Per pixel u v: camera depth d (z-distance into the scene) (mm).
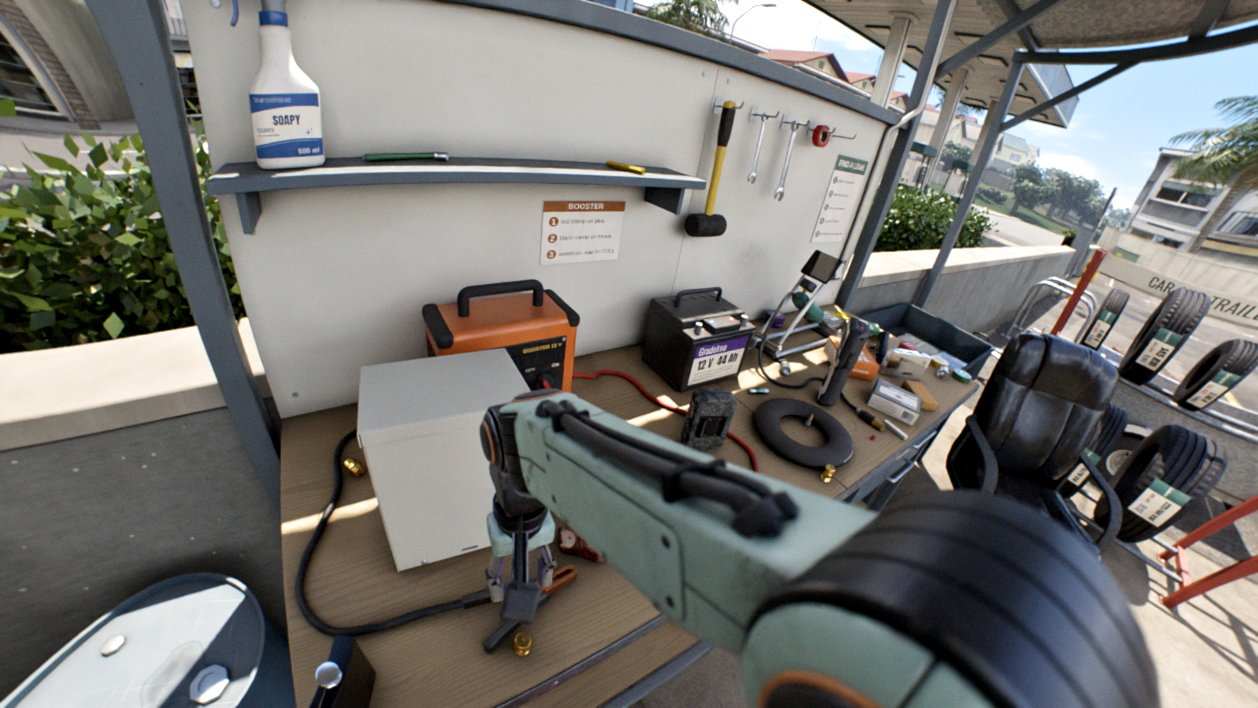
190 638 637
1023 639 50
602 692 1015
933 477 2256
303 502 615
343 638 387
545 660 494
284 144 485
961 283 2921
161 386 625
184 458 691
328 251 666
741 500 107
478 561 595
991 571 62
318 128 507
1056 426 1439
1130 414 2314
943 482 2229
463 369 588
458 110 671
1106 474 2348
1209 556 1899
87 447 574
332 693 340
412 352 848
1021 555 65
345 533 588
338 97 563
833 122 1198
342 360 771
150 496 676
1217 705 1252
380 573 549
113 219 758
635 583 146
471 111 683
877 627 59
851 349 981
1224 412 2358
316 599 496
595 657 510
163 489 687
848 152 1311
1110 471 2332
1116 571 1741
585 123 805
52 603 648
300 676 413
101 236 786
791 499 108
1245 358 1365
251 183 455
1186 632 1479
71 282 870
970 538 71
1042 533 70
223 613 694
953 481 1550
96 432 571
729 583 101
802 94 1073
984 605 56
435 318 702
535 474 222
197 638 641
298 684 405
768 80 989
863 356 1250
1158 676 1304
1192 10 1158
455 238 782
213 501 763
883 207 1534
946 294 2812
